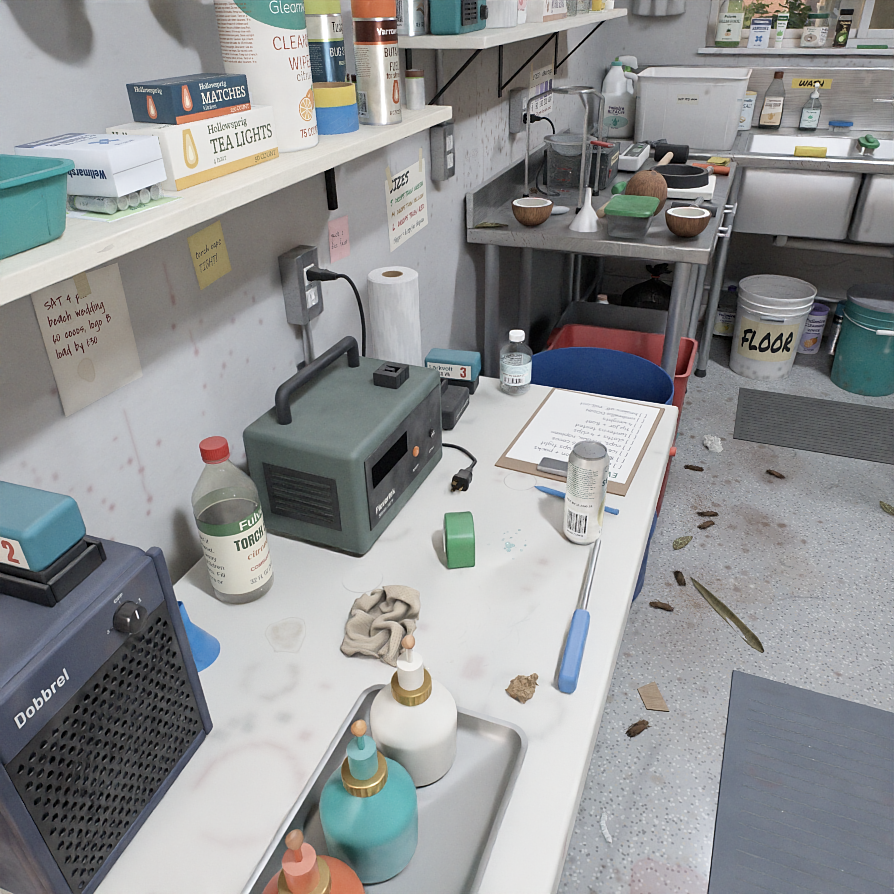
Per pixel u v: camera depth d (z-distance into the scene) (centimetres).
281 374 129.7
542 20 175.2
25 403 82.3
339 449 100.4
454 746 78.4
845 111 303.2
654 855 145.7
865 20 297.9
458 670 91.2
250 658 93.5
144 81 81.6
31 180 58.8
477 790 77.4
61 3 77.8
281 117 94.0
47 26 76.8
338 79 114.5
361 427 105.0
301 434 103.7
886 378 296.9
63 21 78.4
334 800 67.2
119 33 85.2
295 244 126.6
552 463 127.0
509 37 146.1
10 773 57.2
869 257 331.2
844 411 291.5
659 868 143.5
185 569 114.3
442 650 94.0
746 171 275.8
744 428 282.0
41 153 69.6
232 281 112.5
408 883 69.6
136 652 69.1
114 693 67.2
